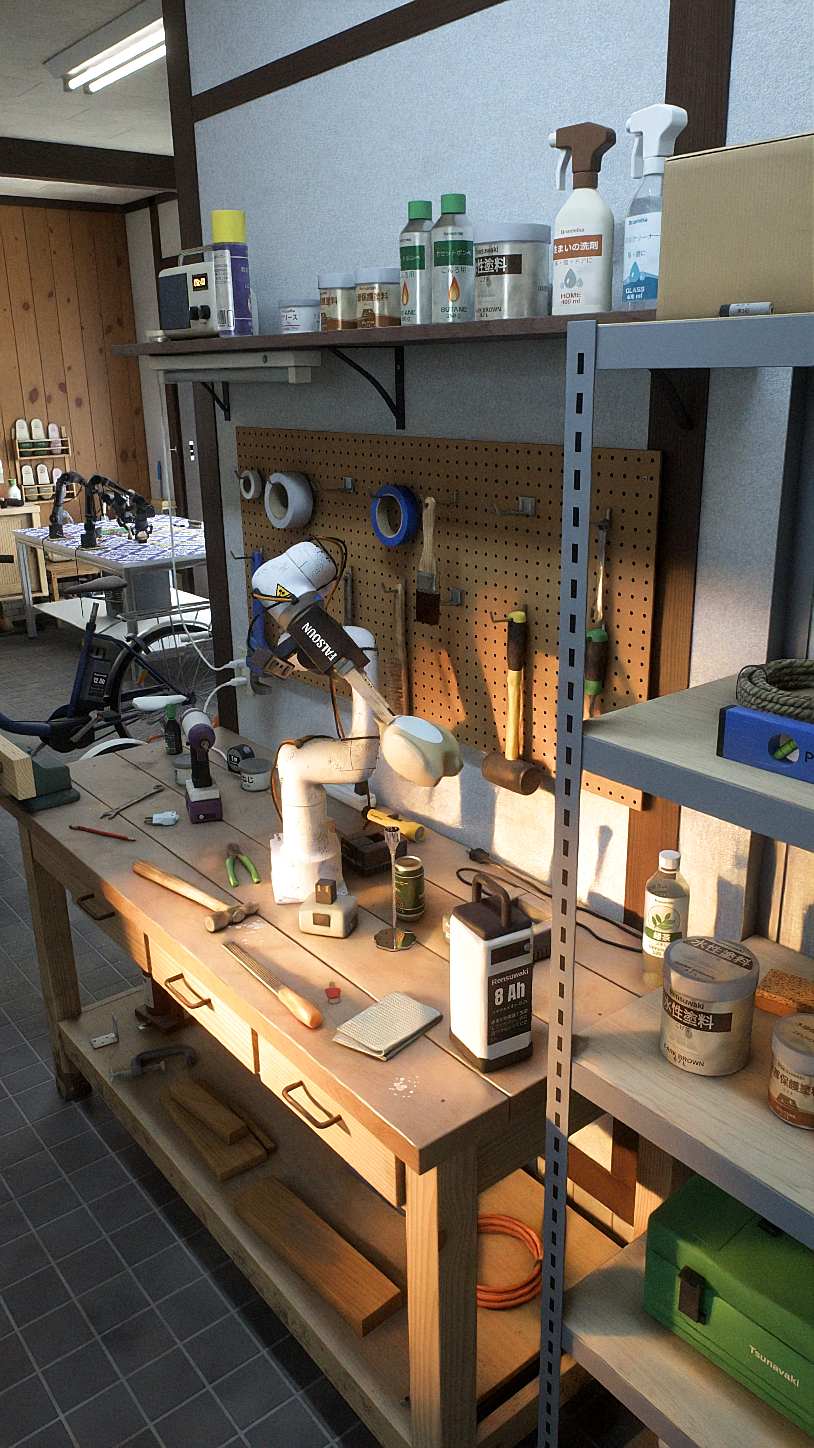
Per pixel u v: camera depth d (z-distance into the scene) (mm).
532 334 1397
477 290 1539
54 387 7738
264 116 2123
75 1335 2043
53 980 2591
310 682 2401
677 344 969
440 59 1718
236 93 2175
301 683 2478
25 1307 2107
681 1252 1373
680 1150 1188
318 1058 1457
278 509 2275
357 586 2176
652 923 1572
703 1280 1346
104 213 7668
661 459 1520
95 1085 2496
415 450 1939
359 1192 2065
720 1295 1338
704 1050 1257
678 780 1077
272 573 1617
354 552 2159
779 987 1394
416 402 1944
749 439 1425
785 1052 1165
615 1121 1926
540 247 1502
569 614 1144
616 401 1586
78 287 7677
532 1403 1665
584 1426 1850
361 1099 1375
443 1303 1415
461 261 1607
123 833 2182
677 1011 1265
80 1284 2158
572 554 1122
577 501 1101
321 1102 1528
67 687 6285
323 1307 1813
